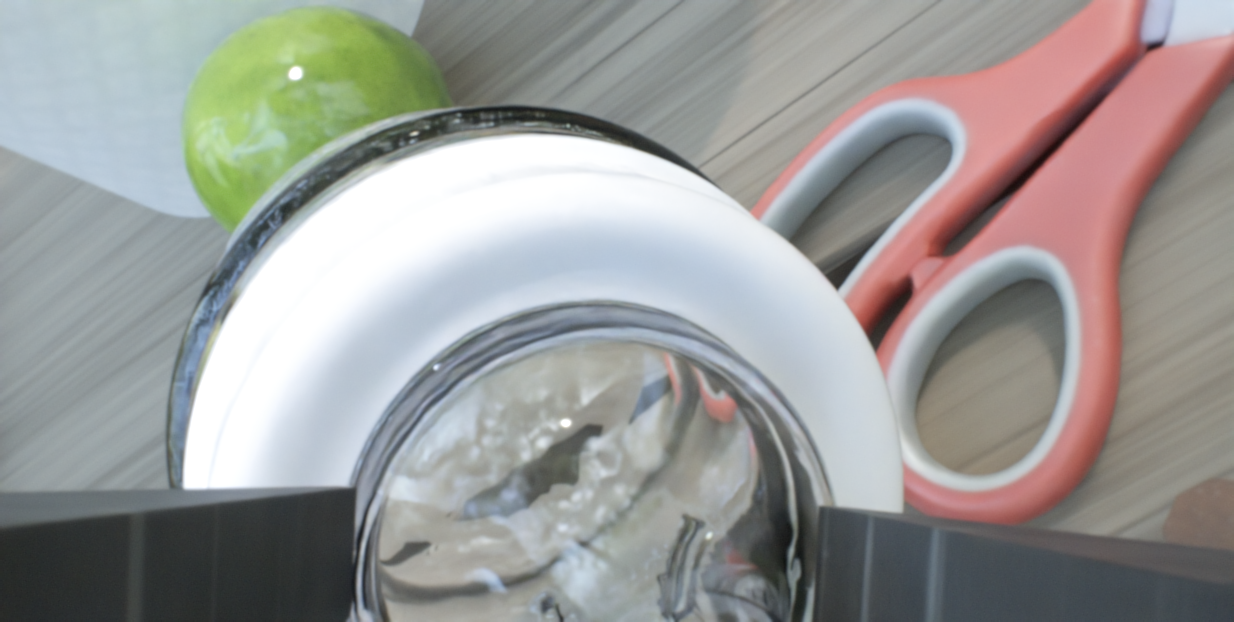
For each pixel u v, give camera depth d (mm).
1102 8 220
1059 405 205
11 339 363
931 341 222
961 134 226
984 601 72
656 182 114
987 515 207
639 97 278
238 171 251
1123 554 64
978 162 223
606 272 113
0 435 353
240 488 91
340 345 107
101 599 61
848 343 119
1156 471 205
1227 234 210
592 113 283
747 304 117
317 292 107
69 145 297
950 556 77
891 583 87
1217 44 209
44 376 351
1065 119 222
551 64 293
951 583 77
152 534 66
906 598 84
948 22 246
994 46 240
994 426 220
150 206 341
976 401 223
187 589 71
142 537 65
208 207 264
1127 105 213
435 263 107
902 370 220
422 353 110
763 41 266
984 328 226
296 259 123
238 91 252
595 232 111
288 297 115
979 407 222
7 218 381
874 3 255
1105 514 207
